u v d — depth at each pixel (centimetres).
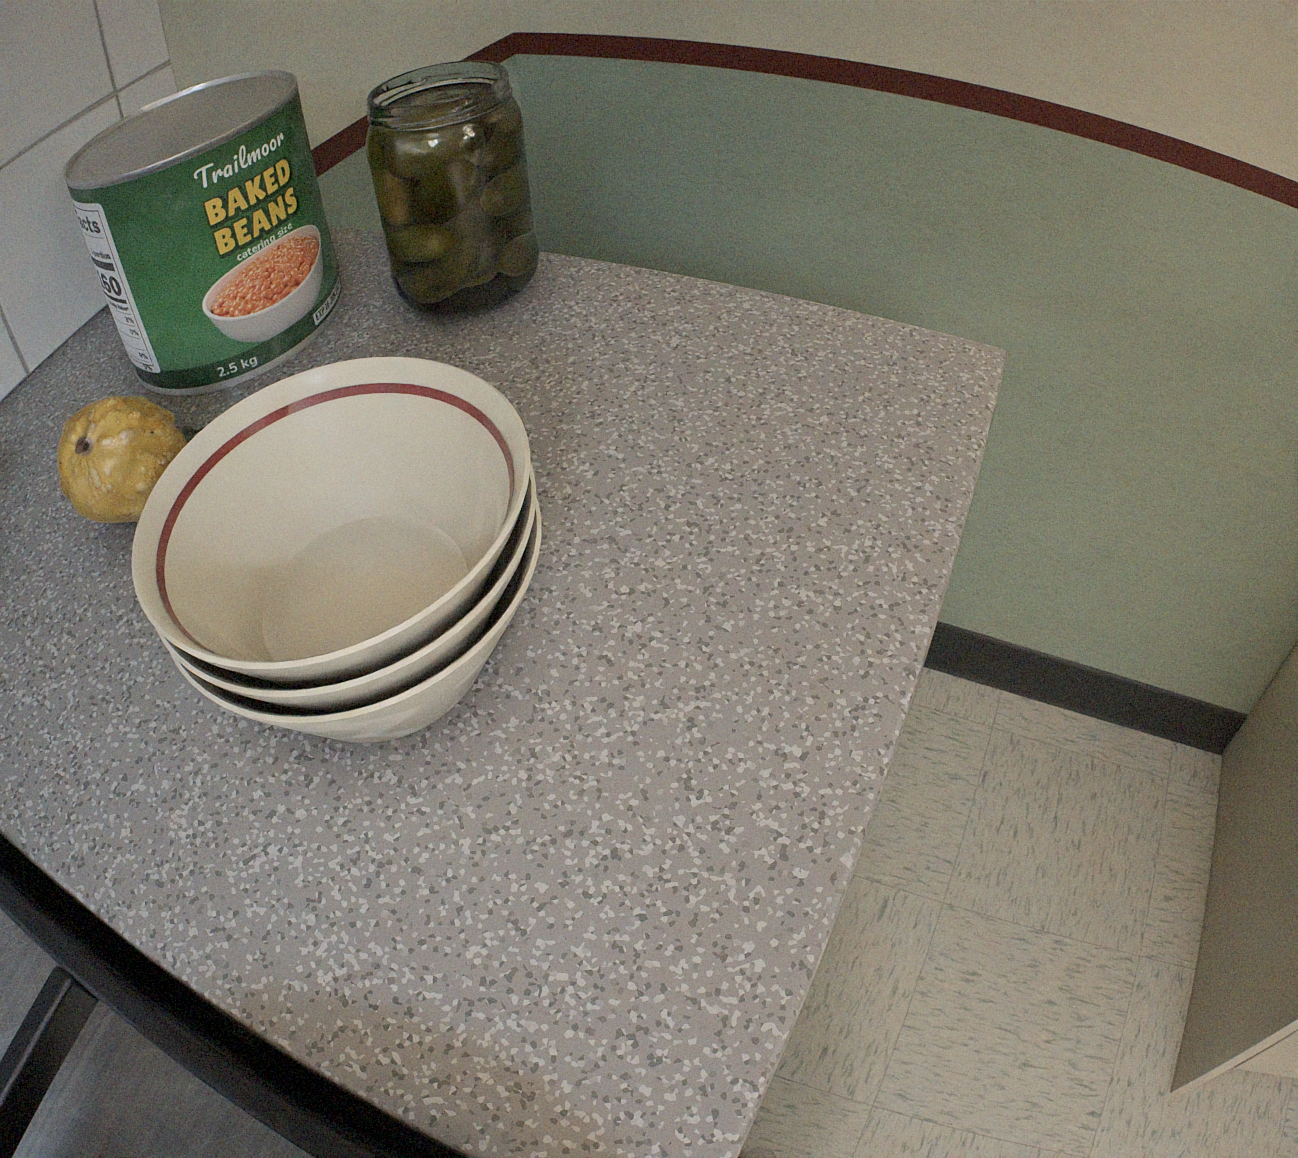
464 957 29.5
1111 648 130.2
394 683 29.2
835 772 34.0
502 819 33.0
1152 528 112.6
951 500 43.1
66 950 27.5
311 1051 26.9
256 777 34.1
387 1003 28.2
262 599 35.4
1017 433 112.2
